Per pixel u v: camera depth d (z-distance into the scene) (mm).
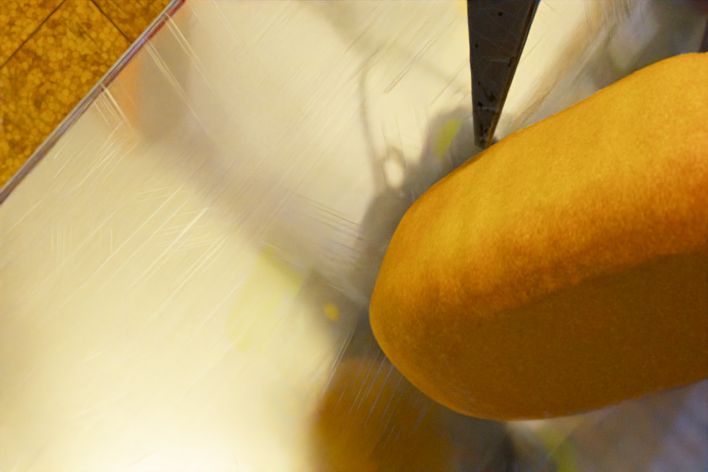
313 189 513
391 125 531
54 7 1537
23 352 464
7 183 486
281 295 495
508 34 415
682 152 357
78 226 485
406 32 548
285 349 488
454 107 541
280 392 482
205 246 495
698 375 385
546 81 556
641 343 384
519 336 399
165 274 487
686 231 355
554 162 391
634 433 509
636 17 579
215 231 498
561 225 378
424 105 538
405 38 547
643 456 507
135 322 478
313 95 528
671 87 372
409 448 486
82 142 497
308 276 500
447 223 418
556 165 389
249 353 484
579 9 573
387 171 524
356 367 492
